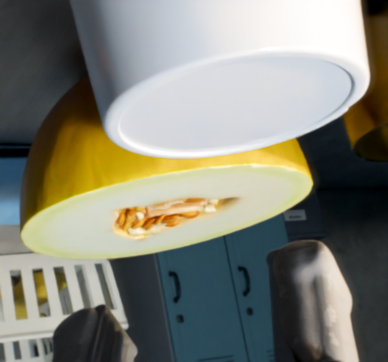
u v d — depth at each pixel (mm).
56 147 397
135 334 3214
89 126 391
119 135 312
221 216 464
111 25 284
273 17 268
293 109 321
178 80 278
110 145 382
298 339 151
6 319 773
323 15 276
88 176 380
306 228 3664
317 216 3711
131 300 3241
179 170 375
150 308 3108
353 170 3946
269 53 267
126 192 389
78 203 392
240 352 3089
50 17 398
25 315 892
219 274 3163
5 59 430
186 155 346
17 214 666
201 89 288
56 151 395
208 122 319
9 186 599
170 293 3036
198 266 3131
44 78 459
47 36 415
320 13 276
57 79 463
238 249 3243
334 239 4087
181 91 287
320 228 3696
